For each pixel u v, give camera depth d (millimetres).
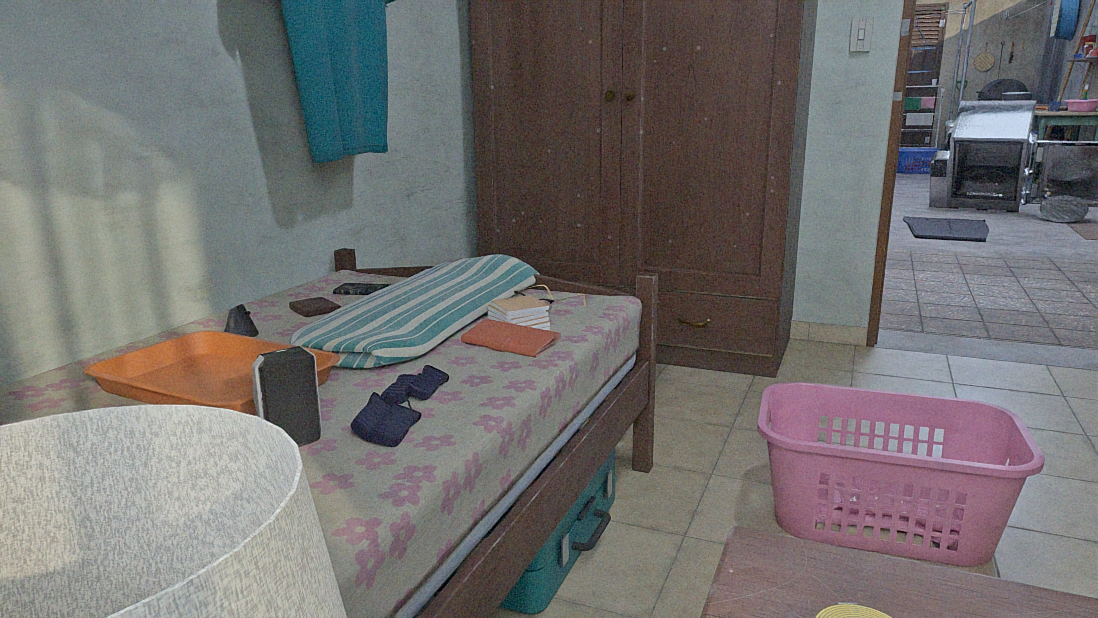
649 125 2758
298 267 2274
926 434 2400
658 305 2910
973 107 6337
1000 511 1679
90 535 305
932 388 2759
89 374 1405
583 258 2983
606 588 1678
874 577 451
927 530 1736
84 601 315
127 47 1704
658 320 2925
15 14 1486
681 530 1892
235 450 293
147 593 324
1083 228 5657
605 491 1911
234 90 1991
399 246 2754
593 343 1696
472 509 1216
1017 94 9180
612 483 1978
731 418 2523
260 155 2094
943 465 1646
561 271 3025
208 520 312
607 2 2701
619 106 2776
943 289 4071
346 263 2375
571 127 2864
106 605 320
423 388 1379
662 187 2793
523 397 1385
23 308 1548
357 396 1405
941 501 1877
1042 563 1761
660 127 2742
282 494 288
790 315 3179
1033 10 10293
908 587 442
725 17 2572
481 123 2994
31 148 1534
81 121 1623
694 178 2742
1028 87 10520
